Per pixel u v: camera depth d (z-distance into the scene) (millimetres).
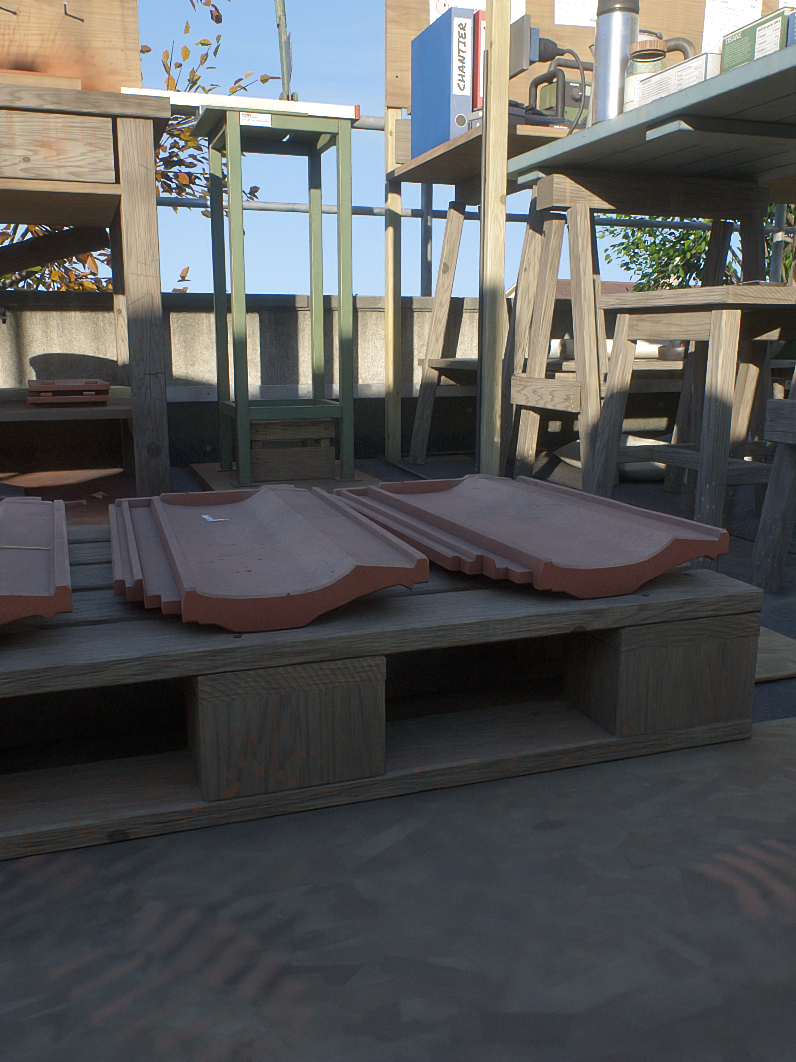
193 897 617
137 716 873
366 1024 503
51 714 861
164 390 1996
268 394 2777
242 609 700
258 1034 496
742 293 1380
